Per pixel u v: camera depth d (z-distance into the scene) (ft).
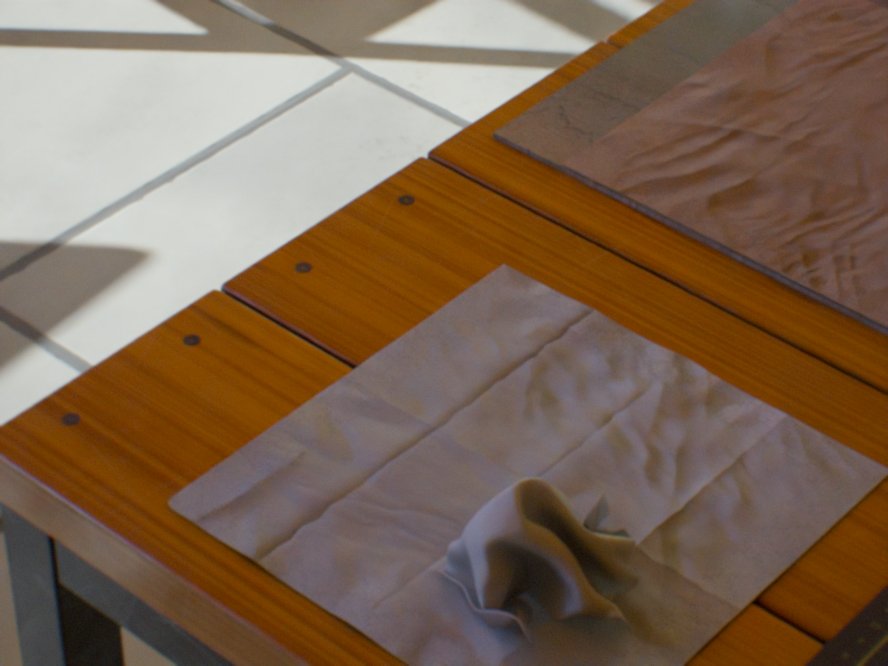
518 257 3.558
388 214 3.635
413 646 2.937
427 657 2.923
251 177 7.773
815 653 2.945
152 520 3.104
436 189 3.688
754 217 3.624
